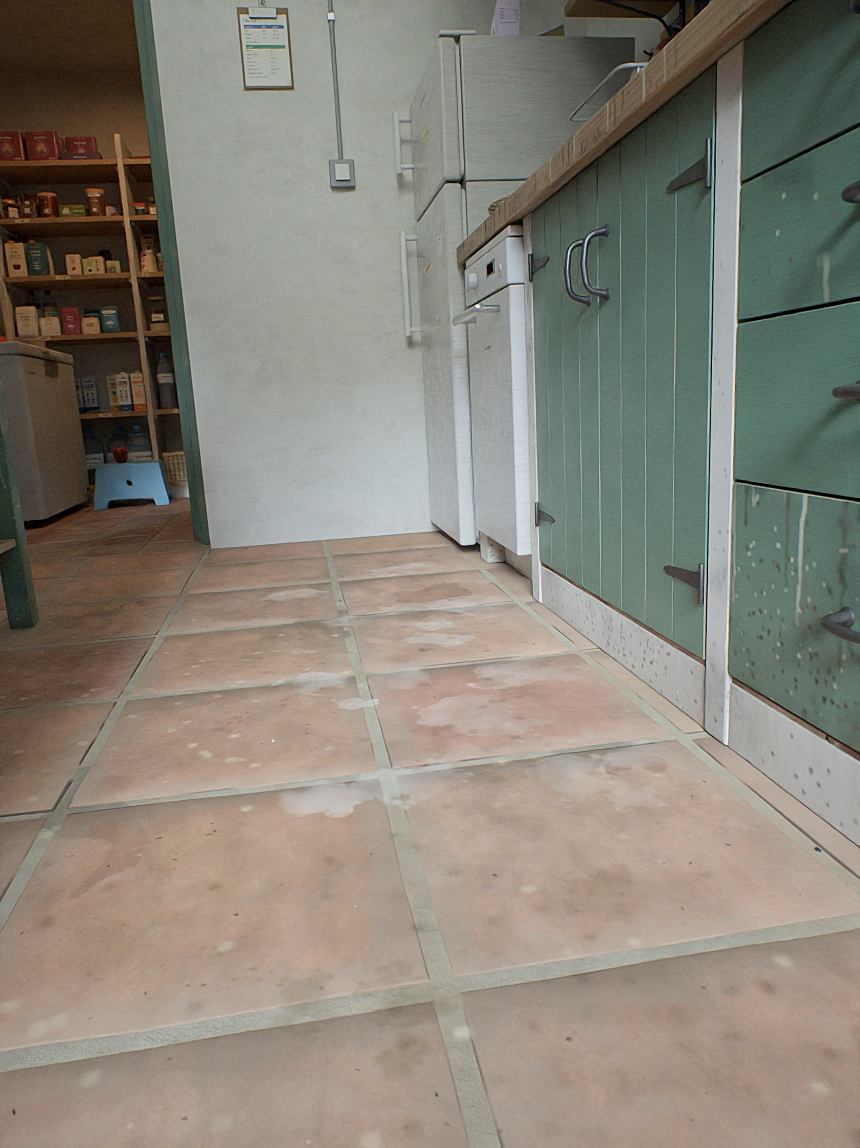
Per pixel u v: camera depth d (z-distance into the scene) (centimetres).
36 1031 65.3
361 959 71.7
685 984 66.5
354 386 291.8
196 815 99.2
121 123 473.7
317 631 178.5
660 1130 53.4
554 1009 64.6
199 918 78.8
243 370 284.7
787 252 86.7
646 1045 60.5
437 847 89.2
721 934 72.4
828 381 82.0
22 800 105.8
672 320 113.7
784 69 84.3
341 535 302.0
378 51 270.7
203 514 302.4
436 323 256.3
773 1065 58.0
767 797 95.8
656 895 78.4
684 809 94.2
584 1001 65.2
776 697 96.3
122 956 73.9
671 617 122.3
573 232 148.3
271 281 280.2
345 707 132.4
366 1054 61.2
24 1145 55.0
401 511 303.7
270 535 297.9
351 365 290.1
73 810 102.6
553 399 167.9
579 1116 54.8
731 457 101.7
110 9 396.8
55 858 91.2
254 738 121.8
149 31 267.7
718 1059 58.8
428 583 219.1
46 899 83.4
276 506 296.1
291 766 111.6
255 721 128.5
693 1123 53.7
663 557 123.2
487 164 228.1
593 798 97.9
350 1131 54.7
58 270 484.4
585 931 73.8
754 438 96.1
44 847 94.0
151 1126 55.9
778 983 66.0
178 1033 64.5
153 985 69.9
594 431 146.8
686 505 114.5
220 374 283.8
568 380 157.9
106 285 477.7
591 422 147.8
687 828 90.1
